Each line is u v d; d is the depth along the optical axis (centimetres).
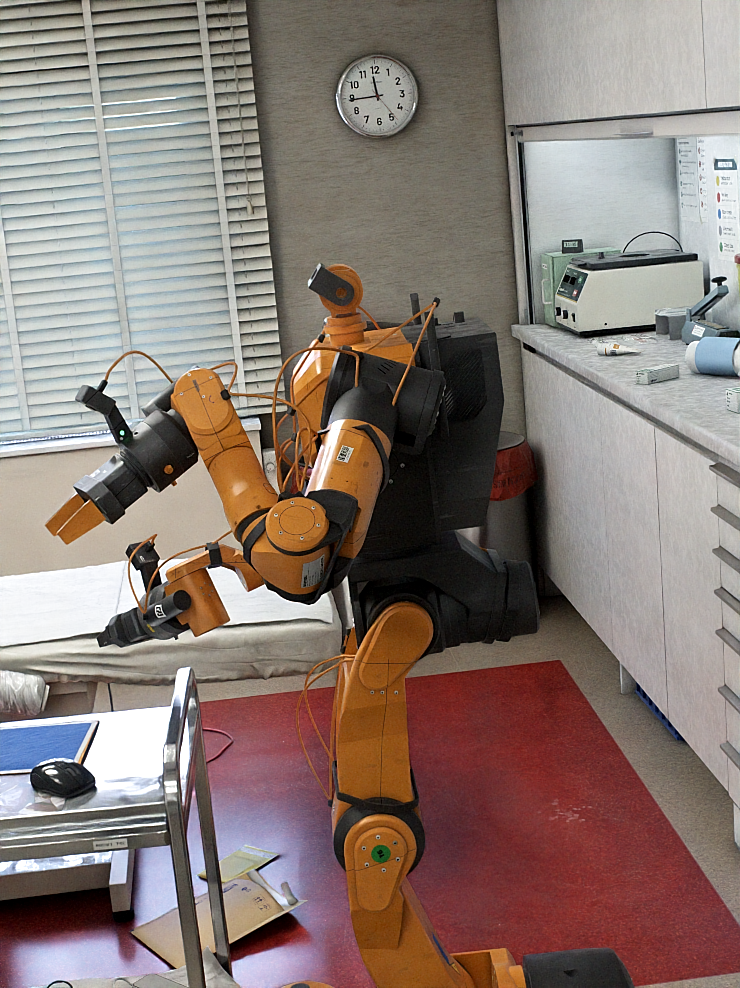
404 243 545.3
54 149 520.2
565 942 330.4
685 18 333.2
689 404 375.6
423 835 242.9
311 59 528.7
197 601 252.3
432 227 545.2
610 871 359.8
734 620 346.9
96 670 337.5
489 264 550.1
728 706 358.2
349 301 224.2
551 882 357.3
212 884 284.5
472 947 331.9
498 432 225.9
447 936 337.5
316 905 356.7
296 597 197.6
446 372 243.2
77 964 339.5
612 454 441.3
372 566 232.9
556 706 464.9
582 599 501.8
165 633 259.9
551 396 514.7
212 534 539.8
